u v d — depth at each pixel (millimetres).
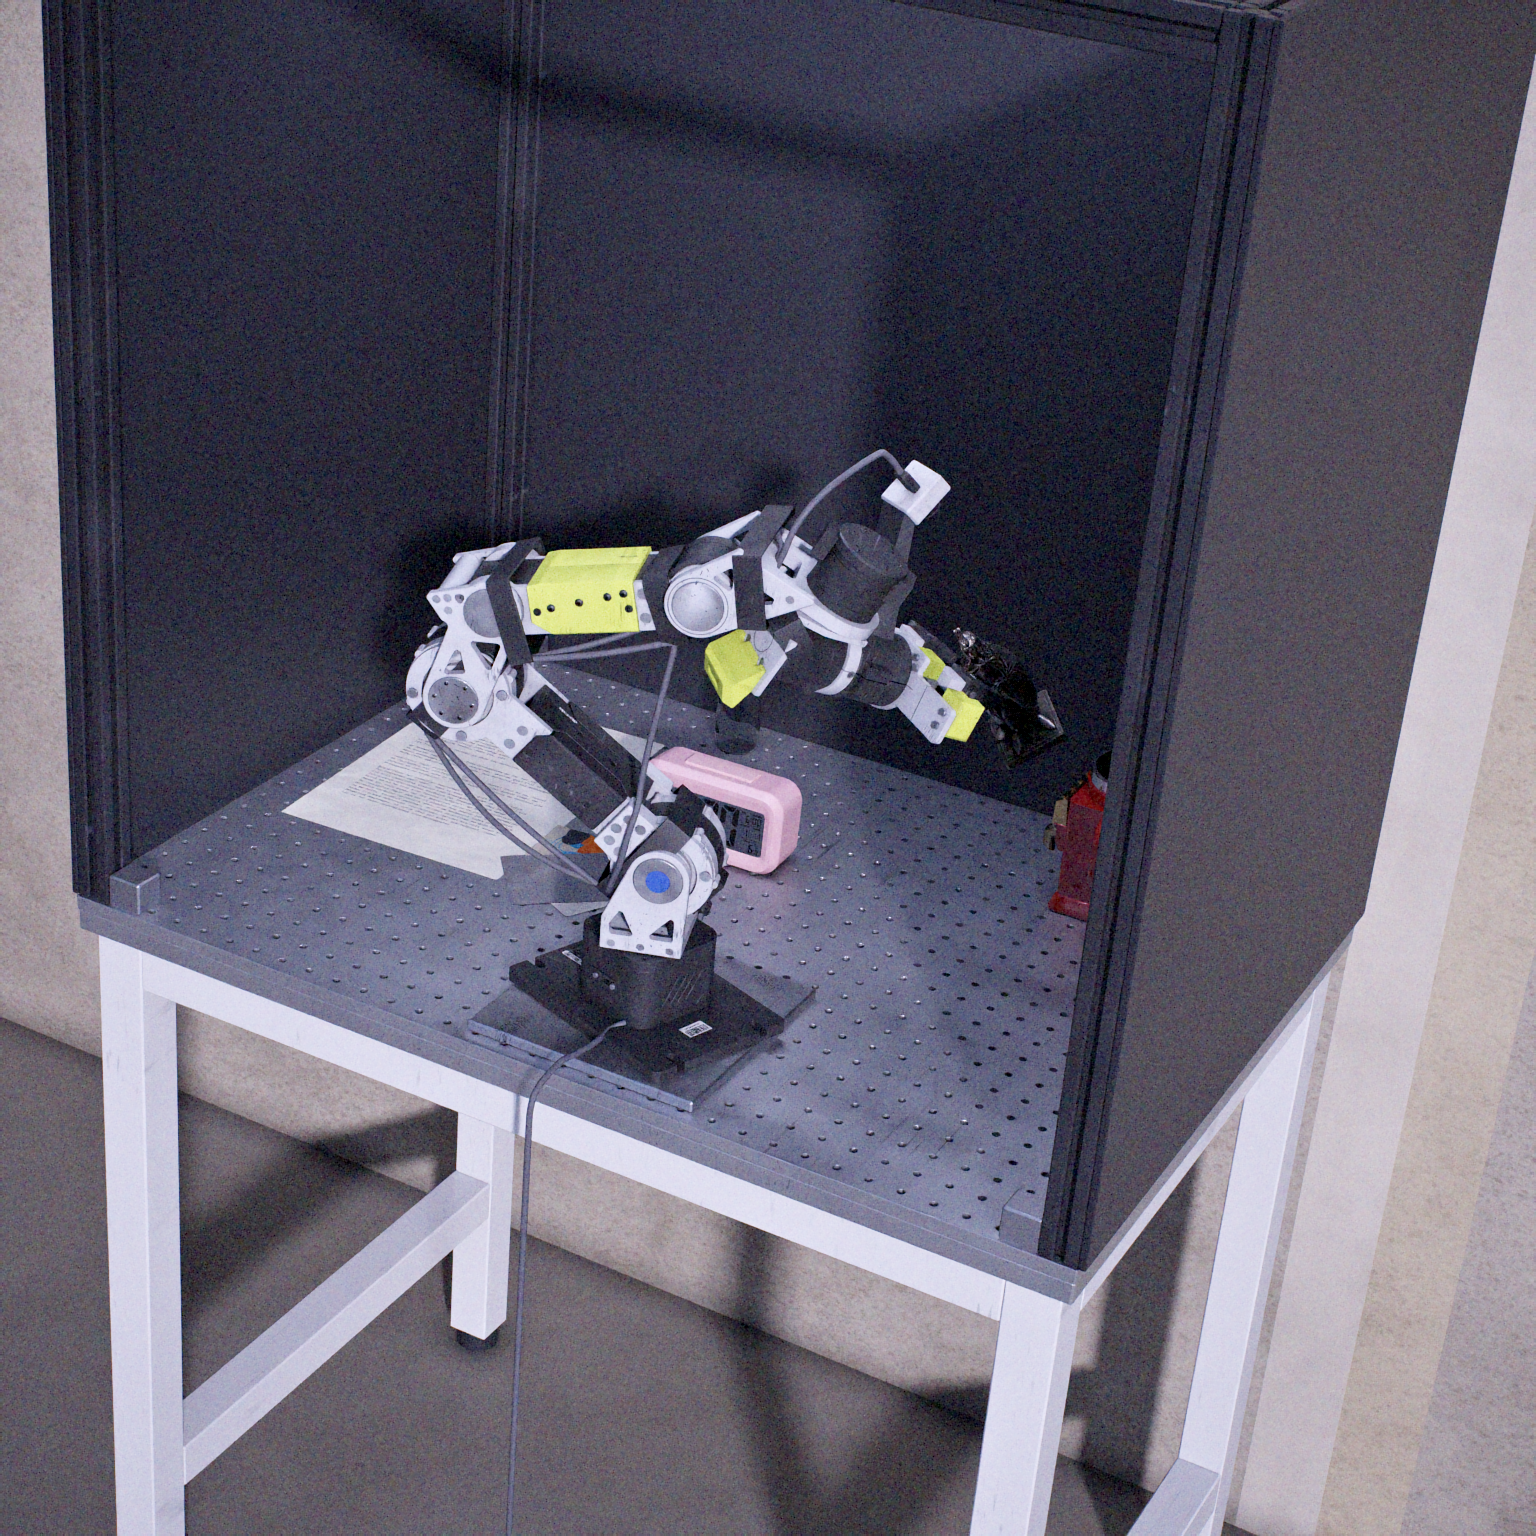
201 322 2241
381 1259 2860
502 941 2296
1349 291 1853
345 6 2288
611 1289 3207
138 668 2295
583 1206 3226
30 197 3075
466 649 2059
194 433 2273
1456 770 2515
